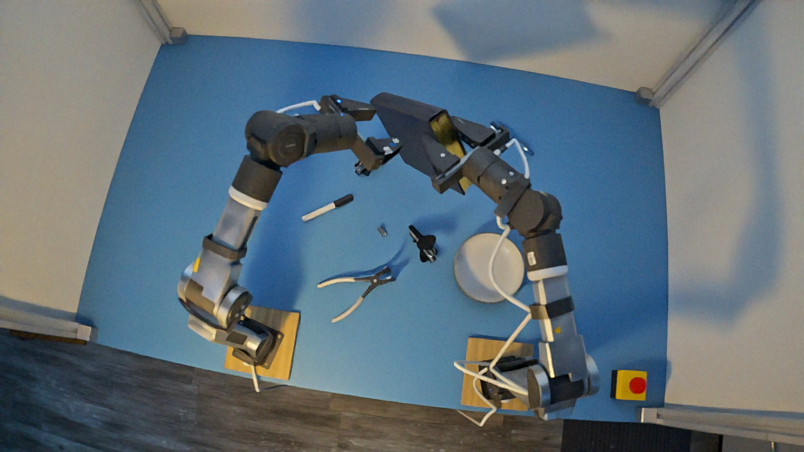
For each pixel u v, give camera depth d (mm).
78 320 1050
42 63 812
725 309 879
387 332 1078
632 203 1191
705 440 1704
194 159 1181
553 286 638
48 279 935
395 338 1075
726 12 895
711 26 952
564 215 1174
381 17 1160
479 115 1244
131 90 1179
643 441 1695
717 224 951
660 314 1110
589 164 1217
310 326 1075
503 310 1101
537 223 630
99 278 1083
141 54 1190
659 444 1692
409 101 824
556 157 1219
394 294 1103
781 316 706
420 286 1111
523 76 1286
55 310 967
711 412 837
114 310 1063
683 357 1005
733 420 734
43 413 1631
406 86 1261
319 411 1708
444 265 1127
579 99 1273
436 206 1168
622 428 1710
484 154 704
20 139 792
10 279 807
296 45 1290
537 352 1076
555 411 679
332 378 1044
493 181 683
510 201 646
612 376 1058
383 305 1095
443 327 1086
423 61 1287
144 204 1142
